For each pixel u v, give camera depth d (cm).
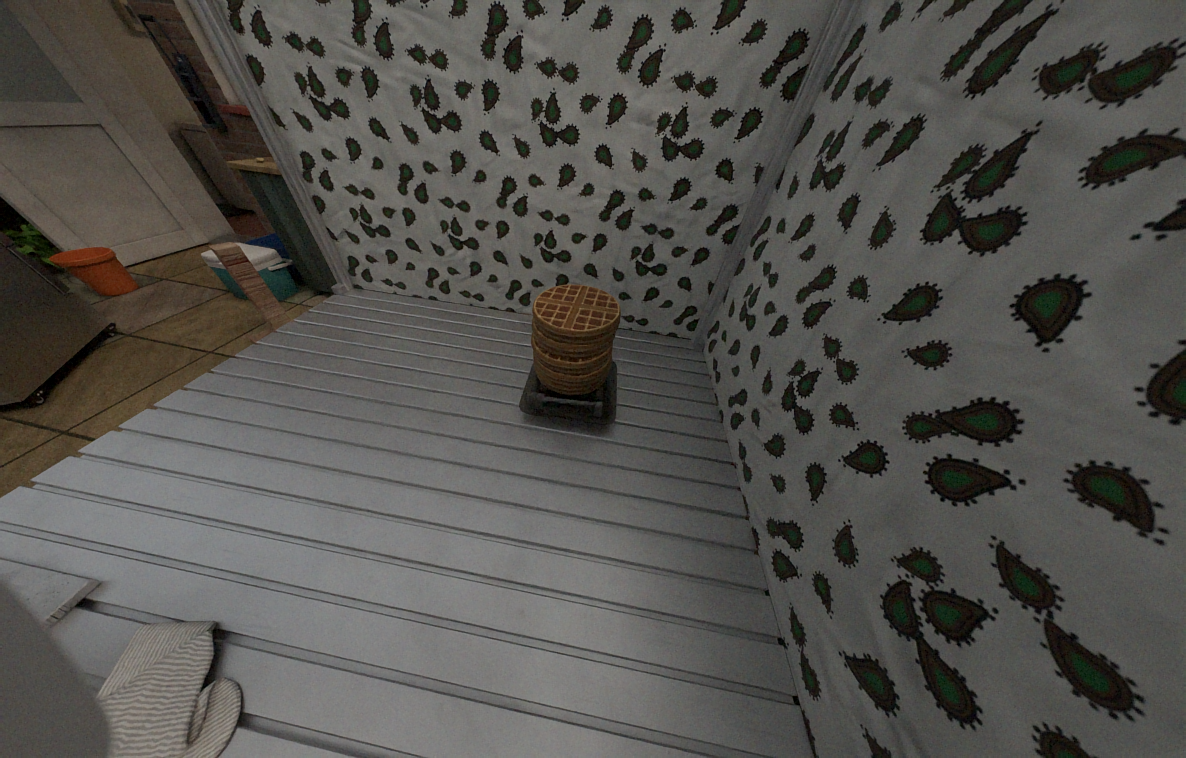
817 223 48.5
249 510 48.5
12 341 139.4
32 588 38.3
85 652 35.6
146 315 200.6
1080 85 22.0
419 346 82.5
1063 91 22.8
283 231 199.7
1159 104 18.6
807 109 55.3
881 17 42.1
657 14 52.4
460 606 41.6
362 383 70.8
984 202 26.7
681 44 54.3
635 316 93.8
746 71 55.3
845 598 33.6
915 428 29.3
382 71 63.3
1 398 133.9
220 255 152.3
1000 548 22.3
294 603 40.4
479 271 91.6
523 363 80.7
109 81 222.6
